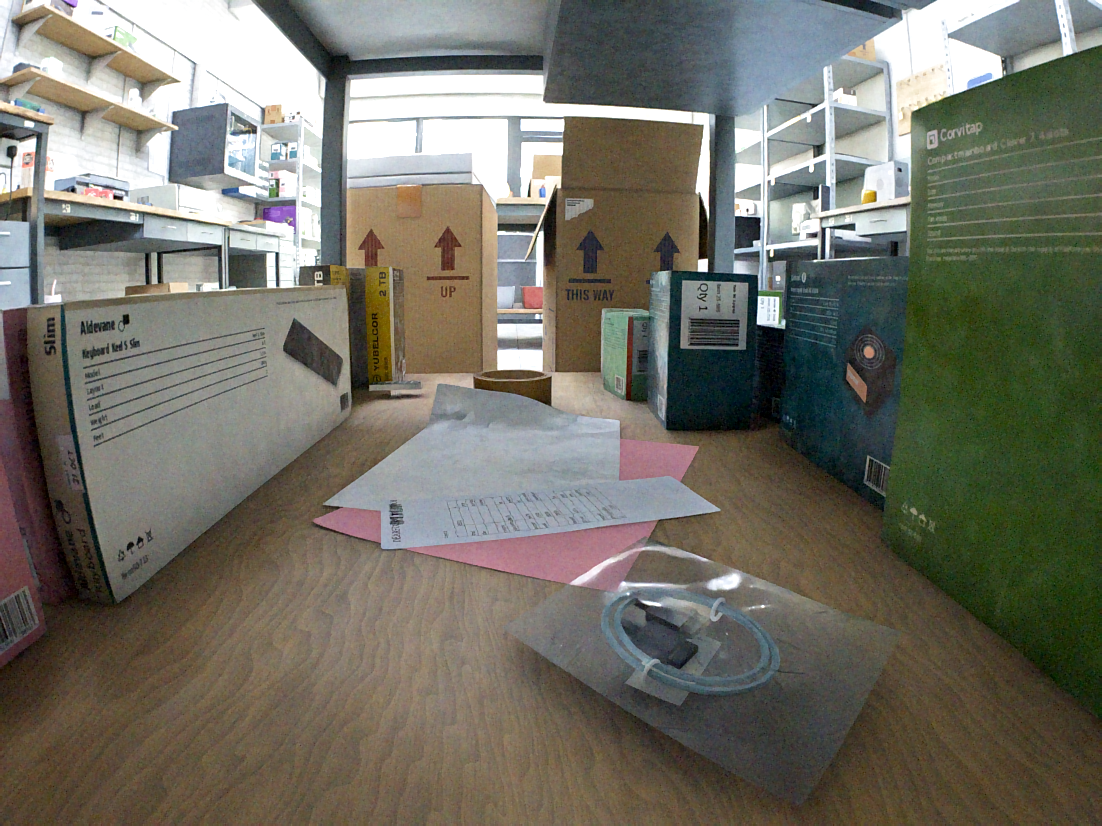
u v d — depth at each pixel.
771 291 0.763
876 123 3.136
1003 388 0.232
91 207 1.795
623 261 1.141
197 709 0.180
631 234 1.132
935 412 0.287
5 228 1.131
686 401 0.620
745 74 0.718
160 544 0.284
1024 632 0.207
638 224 1.129
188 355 0.323
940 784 0.147
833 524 0.373
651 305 0.708
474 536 0.356
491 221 1.353
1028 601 0.207
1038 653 0.195
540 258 4.882
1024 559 0.213
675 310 0.601
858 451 0.427
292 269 4.748
